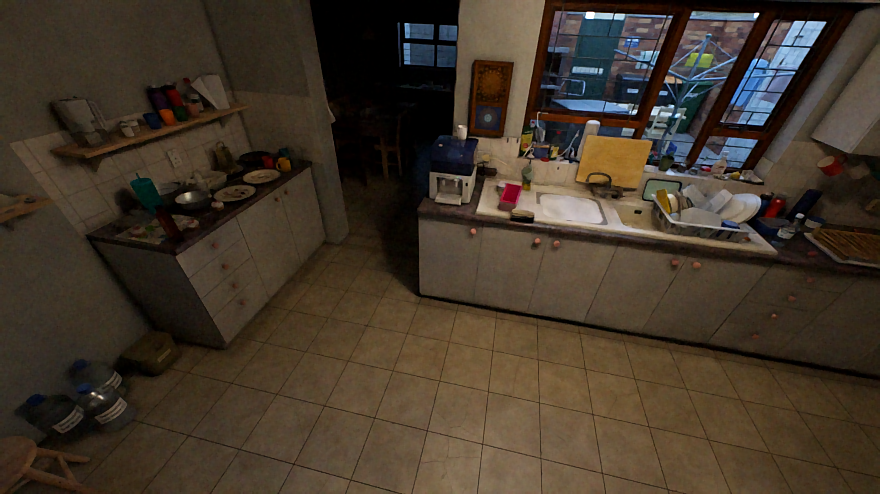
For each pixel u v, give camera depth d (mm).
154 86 1979
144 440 1787
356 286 2850
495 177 2560
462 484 1675
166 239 1797
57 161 1654
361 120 4463
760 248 1905
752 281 2010
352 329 2463
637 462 1790
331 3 6323
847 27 1777
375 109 4671
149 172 2089
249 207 2222
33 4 1493
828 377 2279
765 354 2382
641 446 1859
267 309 2594
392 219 3799
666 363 2322
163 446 1767
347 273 2987
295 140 2742
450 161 2201
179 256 1779
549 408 2020
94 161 1760
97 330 1942
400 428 1889
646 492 1677
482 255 2332
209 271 1985
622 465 1775
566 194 2409
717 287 2086
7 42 1436
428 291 2668
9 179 1504
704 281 2080
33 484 1609
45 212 1640
